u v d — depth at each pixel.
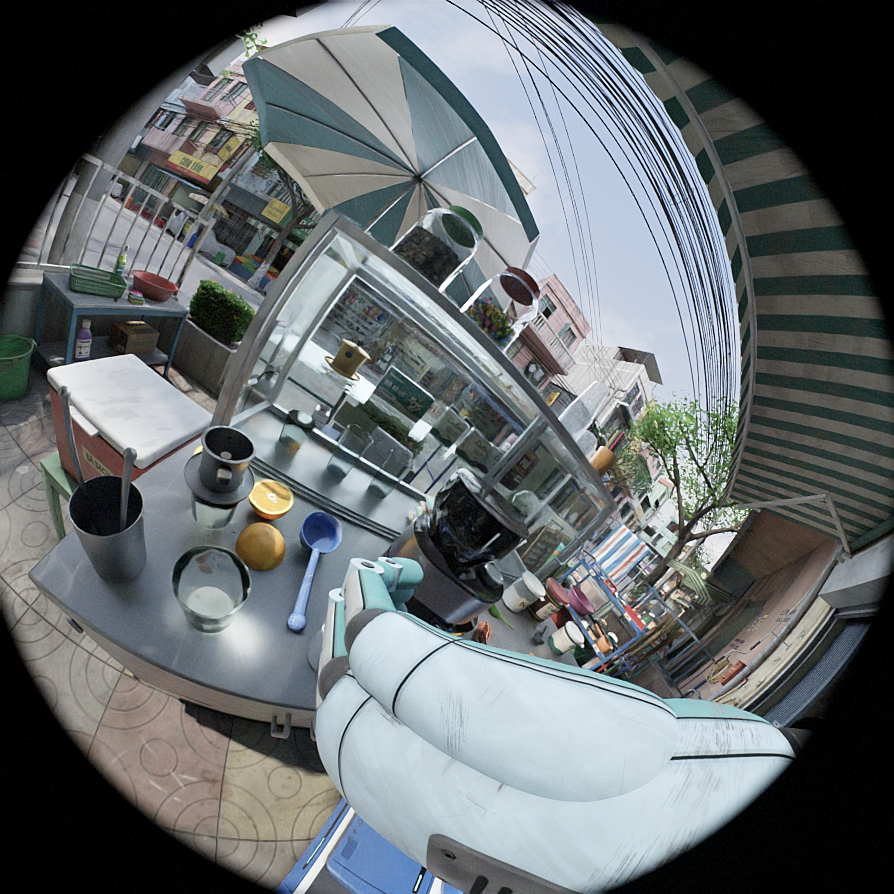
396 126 0.462
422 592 0.245
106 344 0.527
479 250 1.135
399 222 1.374
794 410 0.428
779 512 0.812
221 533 0.230
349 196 1.164
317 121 0.432
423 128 0.426
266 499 0.299
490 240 0.965
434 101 0.262
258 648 0.161
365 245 0.253
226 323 1.256
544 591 0.567
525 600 0.547
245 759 0.215
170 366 1.130
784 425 0.528
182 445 0.373
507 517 0.247
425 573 0.241
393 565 0.111
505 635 0.456
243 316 1.304
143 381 0.318
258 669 0.143
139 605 0.091
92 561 0.061
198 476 0.190
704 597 2.555
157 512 0.167
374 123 0.463
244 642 0.155
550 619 0.650
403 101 0.294
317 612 0.253
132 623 0.075
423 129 0.433
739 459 0.981
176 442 0.342
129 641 0.063
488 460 0.630
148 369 0.348
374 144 0.639
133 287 0.508
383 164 0.822
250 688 0.121
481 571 0.286
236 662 0.132
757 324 0.416
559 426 0.467
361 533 0.454
